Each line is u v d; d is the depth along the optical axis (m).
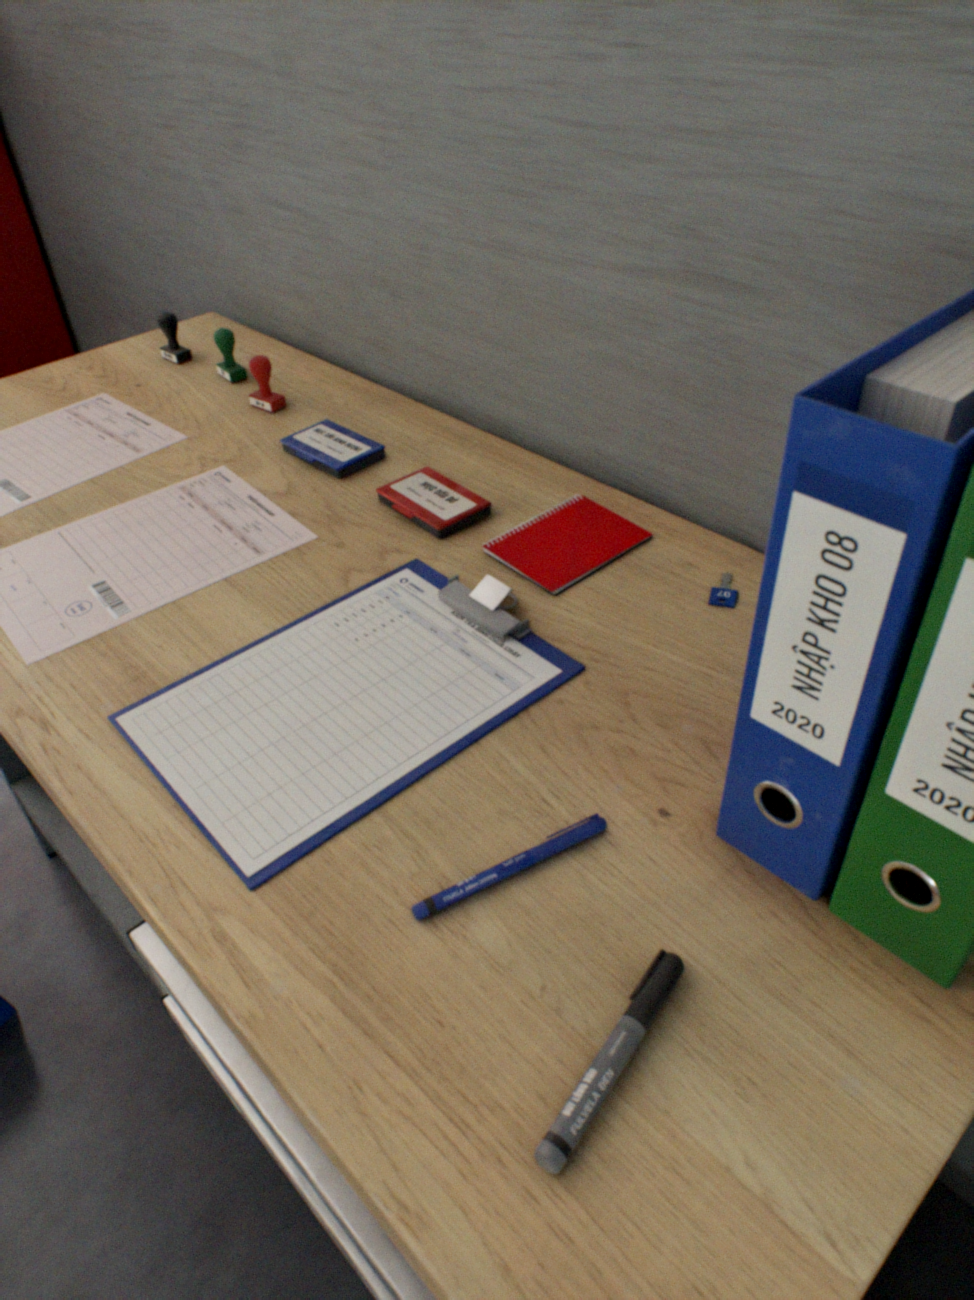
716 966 0.549
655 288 0.855
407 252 1.090
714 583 0.847
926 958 0.531
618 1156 0.469
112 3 1.310
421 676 0.759
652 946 0.561
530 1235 0.444
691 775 0.667
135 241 1.615
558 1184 0.460
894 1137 0.470
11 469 1.084
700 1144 0.472
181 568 0.905
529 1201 0.455
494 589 0.814
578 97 0.820
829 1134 0.473
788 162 0.709
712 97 0.730
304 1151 0.588
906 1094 0.486
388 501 0.972
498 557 0.885
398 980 0.551
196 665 0.789
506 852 0.621
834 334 0.747
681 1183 0.458
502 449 1.069
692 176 0.774
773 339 0.790
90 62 1.435
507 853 0.620
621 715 0.718
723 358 0.836
